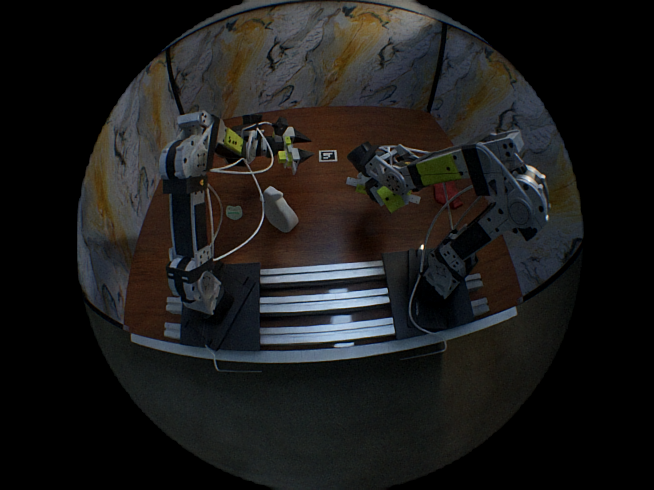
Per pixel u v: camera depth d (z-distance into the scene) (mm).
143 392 875
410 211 740
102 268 447
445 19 525
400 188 402
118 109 384
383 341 540
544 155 404
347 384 1074
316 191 778
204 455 692
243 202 757
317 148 896
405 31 682
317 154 876
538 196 188
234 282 557
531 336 1098
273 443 868
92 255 390
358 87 997
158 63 517
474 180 261
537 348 1030
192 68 729
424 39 707
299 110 1066
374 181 469
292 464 788
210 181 815
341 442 888
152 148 746
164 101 746
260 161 861
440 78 885
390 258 604
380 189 475
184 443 706
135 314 539
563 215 364
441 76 868
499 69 433
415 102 1070
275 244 677
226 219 723
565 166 299
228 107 1004
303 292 606
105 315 401
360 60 858
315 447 869
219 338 483
